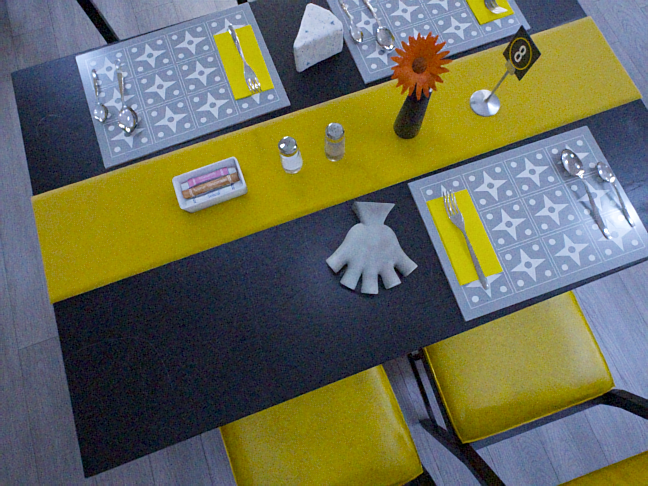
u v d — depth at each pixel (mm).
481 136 686
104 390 584
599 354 878
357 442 825
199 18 747
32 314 1347
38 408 1271
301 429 833
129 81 712
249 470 814
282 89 707
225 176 640
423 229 645
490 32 737
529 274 621
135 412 576
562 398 847
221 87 709
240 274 627
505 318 889
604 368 867
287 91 712
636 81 1572
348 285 593
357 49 728
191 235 642
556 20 749
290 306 614
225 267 630
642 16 1652
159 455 1235
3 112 1546
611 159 676
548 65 722
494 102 695
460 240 632
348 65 725
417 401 1273
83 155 681
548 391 848
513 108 700
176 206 656
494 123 692
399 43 731
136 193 661
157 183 666
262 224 647
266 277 626
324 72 722
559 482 1212
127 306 615
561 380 853
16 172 1481
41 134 691
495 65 722
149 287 622
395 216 651
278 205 655
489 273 618
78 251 636
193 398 581
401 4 754
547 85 712
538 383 853
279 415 839
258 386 584
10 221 1432
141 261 632
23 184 1469
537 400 845
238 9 752
